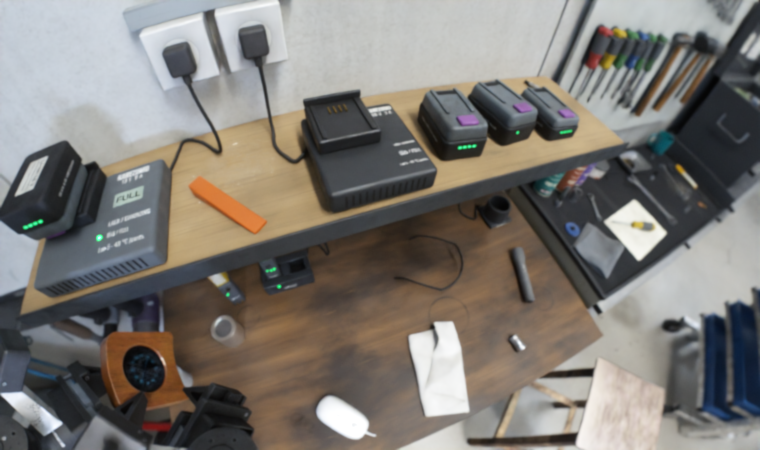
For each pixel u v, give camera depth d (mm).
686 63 755
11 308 534
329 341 679
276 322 699
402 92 563
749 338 1032
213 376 615
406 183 383
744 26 680
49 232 270
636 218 884
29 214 238
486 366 651
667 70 710
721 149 933
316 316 712
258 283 755
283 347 666
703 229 945
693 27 617
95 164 342
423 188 407
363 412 592
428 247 833
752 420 803
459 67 566
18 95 286
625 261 785
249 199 400
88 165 337
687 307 1640
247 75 436
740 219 2164
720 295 1684
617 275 757
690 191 988
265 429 560
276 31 358
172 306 703
